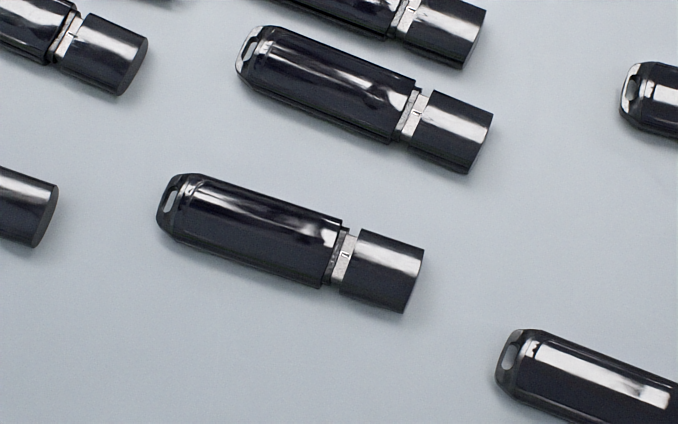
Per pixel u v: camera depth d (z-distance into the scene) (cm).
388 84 37.9
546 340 36.1
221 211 37.1
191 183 37.3
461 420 36.4
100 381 36.8
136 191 38.2
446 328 37.0
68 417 36.6
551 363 35.8
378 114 37.7
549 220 37.7
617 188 37.9
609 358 36.0
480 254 37.5
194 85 38.9
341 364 36.8
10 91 39.0
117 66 38.2
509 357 36.8
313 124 38.6
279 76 38.1
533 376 35.8
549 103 38.6
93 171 38.4
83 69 38.3
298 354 36.9
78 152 38.5
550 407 35.7
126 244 37.8
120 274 37.6
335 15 38.6
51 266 37.7
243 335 37.1
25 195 37.3
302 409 36.5
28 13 38.7
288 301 37.3
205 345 37.0
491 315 37.1
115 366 36.9
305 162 38.3
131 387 36.8
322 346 37.0
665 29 39.1
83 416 36.6
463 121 37.6
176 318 37.2
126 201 38.1
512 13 39.3
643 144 38.2
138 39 38.5
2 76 39.1
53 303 37.4
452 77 38.8
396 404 36.5
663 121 37.5
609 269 37.3
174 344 37.1
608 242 37.5
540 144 38.3
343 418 36.4
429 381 36.6
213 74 39.0
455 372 36.7
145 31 39.4
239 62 38.4
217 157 38.4
